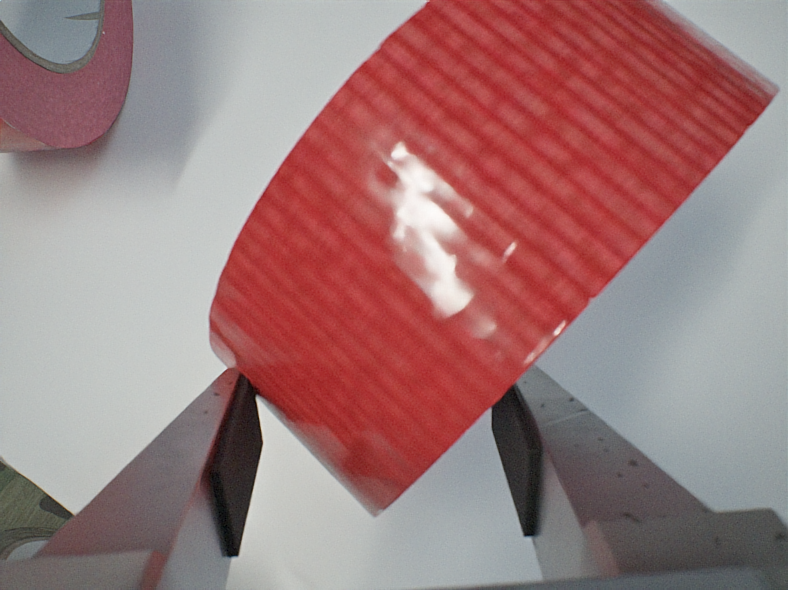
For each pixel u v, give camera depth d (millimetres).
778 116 223
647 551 75
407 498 207
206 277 226
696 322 212
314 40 241
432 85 96
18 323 228
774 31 229
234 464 113
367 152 97
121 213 233
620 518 80
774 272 213
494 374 94
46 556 84
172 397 219
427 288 95
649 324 213
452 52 97
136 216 233
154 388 220
